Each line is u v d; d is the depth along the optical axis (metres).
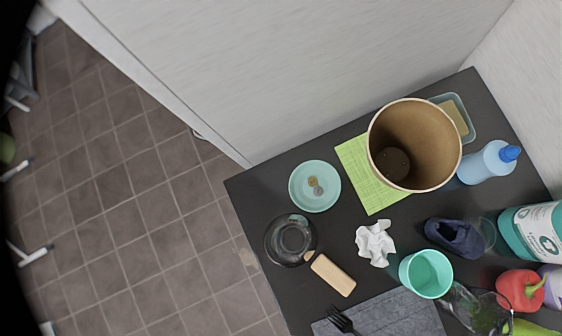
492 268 0.574
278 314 1.356
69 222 1.380
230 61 0.302
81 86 1.540
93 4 0.171
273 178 0.589
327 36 0.344
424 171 0.548
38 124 1.478
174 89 0.298
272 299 1.369
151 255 1.376
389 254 0.570
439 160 0.513
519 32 0.515
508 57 0.568
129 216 1.409
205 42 0.260
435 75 0.684
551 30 0.453
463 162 0.580
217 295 1.357
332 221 0.578
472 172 0.553
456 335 0.544
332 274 0.528
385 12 0.353
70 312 1.283
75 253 1.349
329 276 0.527
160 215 1.420
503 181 0.614
